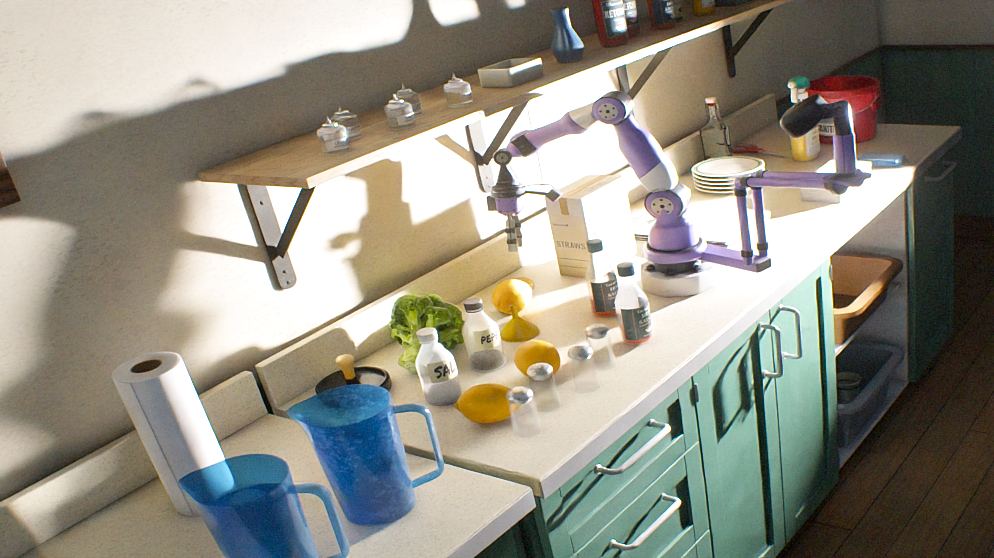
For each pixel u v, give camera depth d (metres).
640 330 1.796
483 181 2.185
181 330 1.677
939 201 2.821
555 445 1.540
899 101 3.940
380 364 1.909
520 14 2.199
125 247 1.572
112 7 1.481
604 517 1.655
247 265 1.760
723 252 1.951
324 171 1.508
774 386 2.092
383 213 1.987
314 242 1.867
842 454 2.600
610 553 1.706
